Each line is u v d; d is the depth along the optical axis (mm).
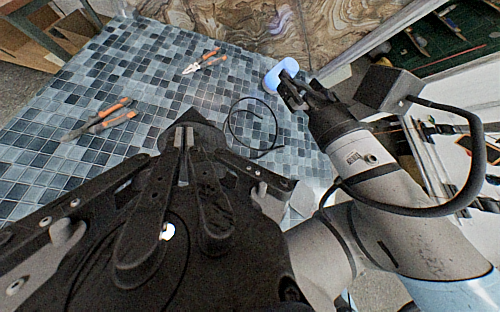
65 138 307
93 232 53
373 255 110
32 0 458
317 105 201
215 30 572
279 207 67
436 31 2119
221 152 96
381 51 2687
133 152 345
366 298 976
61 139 303
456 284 70
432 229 87
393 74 118
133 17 520
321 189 450
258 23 512
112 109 355
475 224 729
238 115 485
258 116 496
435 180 801
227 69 557
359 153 138
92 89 377
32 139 289
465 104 1184
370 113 145
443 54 1982
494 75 837
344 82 2224
